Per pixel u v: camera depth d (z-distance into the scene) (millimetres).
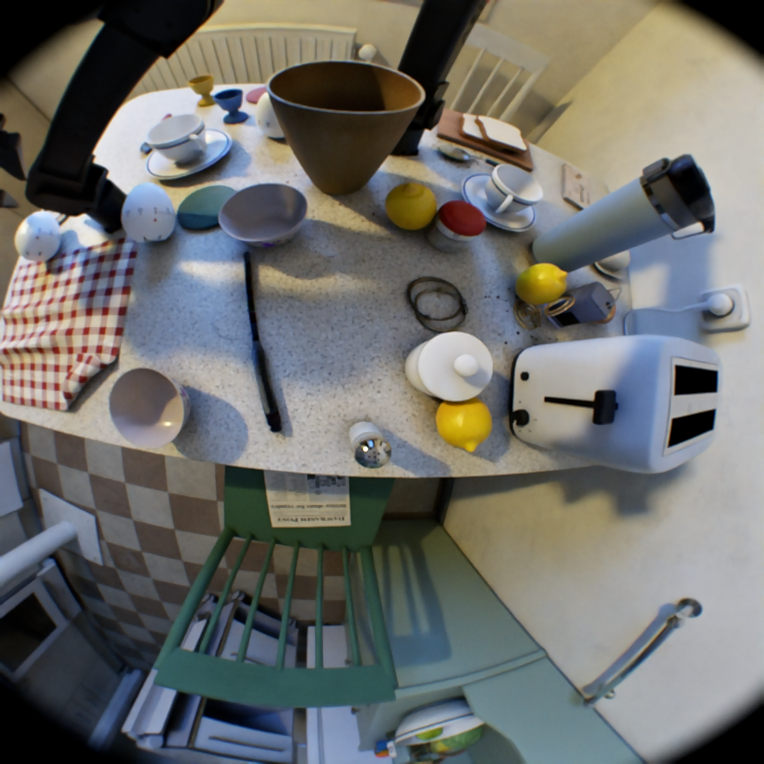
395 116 136
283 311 267
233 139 233
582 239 235
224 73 335
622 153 333
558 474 546
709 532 192
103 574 709
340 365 283
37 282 174
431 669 312
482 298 319
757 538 123
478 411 254
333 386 281
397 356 296
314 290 274
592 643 256
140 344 228
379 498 597
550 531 510
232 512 517
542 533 532
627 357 169
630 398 165
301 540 555
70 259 189
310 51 308
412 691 247
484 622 463
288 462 272
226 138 216
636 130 269
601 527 386
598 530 389
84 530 700
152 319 231
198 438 248
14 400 170
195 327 245
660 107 185
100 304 209
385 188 287
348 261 281
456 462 316
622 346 177
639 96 209
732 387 217
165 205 185
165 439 207
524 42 245
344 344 283
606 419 167
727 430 216
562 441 234
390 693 186
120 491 789
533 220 321
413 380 273
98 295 207
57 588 506
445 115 294
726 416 221
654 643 140
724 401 227
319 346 277
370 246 286
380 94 159
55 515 651
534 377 277
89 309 205
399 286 295
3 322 158
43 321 183
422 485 1104
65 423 199
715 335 245
